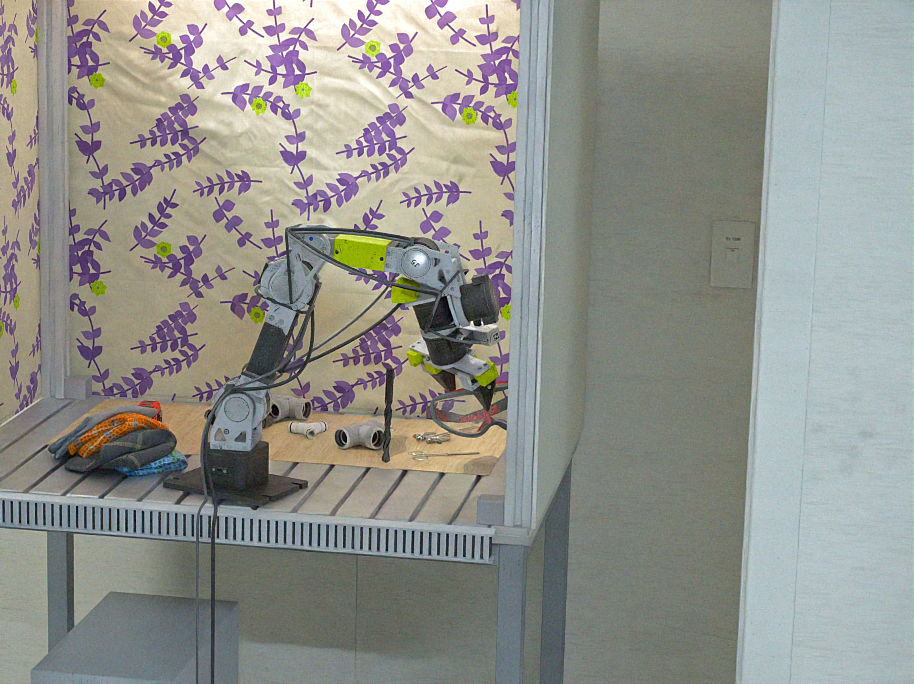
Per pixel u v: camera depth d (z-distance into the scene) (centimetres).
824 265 255.8
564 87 335.2
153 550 423.4
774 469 259.8
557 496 389.1
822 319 257.0
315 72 385.9
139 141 393.4
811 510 261.6
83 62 392.1
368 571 418.6
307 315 345.3
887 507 260.4
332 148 388.1
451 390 351.0
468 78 381.9
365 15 382.6
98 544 424.6
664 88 393.7
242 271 395.0
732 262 397.2
